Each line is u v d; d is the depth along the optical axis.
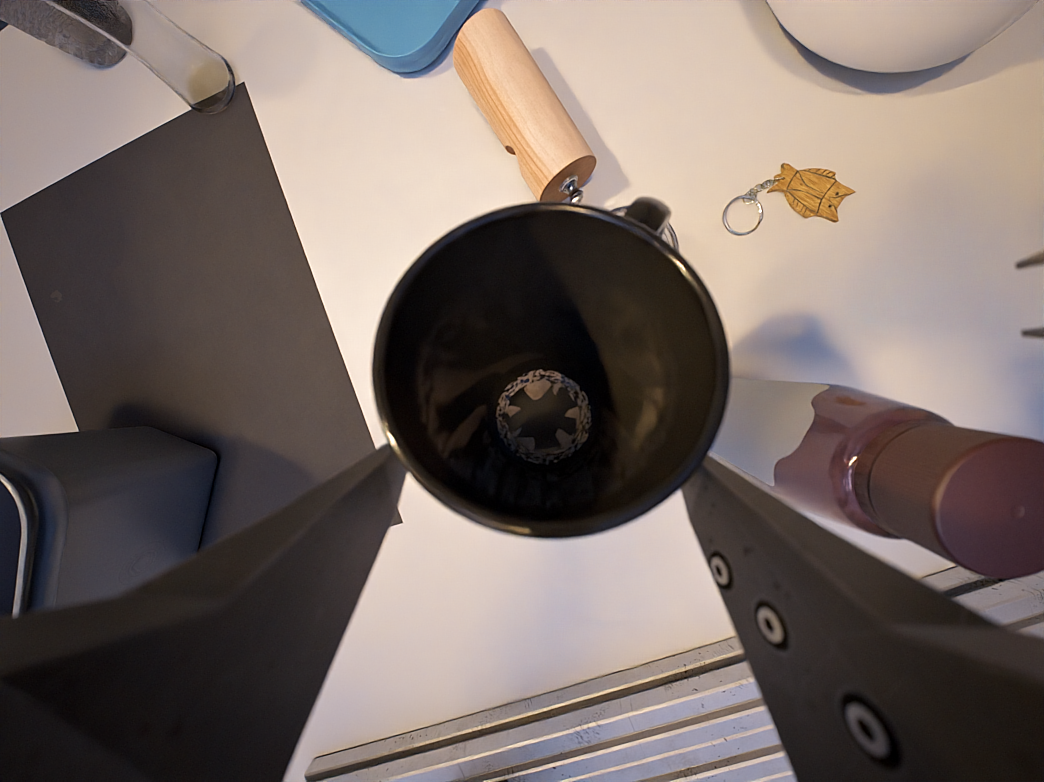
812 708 0.058
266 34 0.303
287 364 0.320
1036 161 0.252
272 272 0.316
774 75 0.266
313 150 0.305
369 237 0.305
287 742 0.063
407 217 0.301
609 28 0.275
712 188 0.275
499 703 0.321
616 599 0.304
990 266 0.259
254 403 0.326
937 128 0.257
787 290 0.275
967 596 0.249
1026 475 0.100
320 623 0.070
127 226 0.328
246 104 0.308
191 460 0.303
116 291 0.333
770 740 0.258
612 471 0.122
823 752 0.056
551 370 0.174
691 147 0.275
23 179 0.337
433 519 0.316
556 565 0.307
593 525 0.074
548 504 0.108
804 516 0.068
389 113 0.297
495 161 0.291
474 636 0.319
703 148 0.274
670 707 0.264
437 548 0.317
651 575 0.300
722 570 0.080
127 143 0.322
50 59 0.326
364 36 0.293
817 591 0.056
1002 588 0.245
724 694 0.259
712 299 0.087
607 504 0.087
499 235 0.103
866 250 0.267
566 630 0.310
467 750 0.291
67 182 0.331
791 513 0.069
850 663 0.051
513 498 0.111
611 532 0.301
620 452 0.131
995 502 0.102
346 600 0.077
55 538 0.208
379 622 0.328
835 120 0.263
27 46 0.327
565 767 0.276
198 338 0.328
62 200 0.333
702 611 0.297
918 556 0.277
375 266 0.306
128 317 0.334
